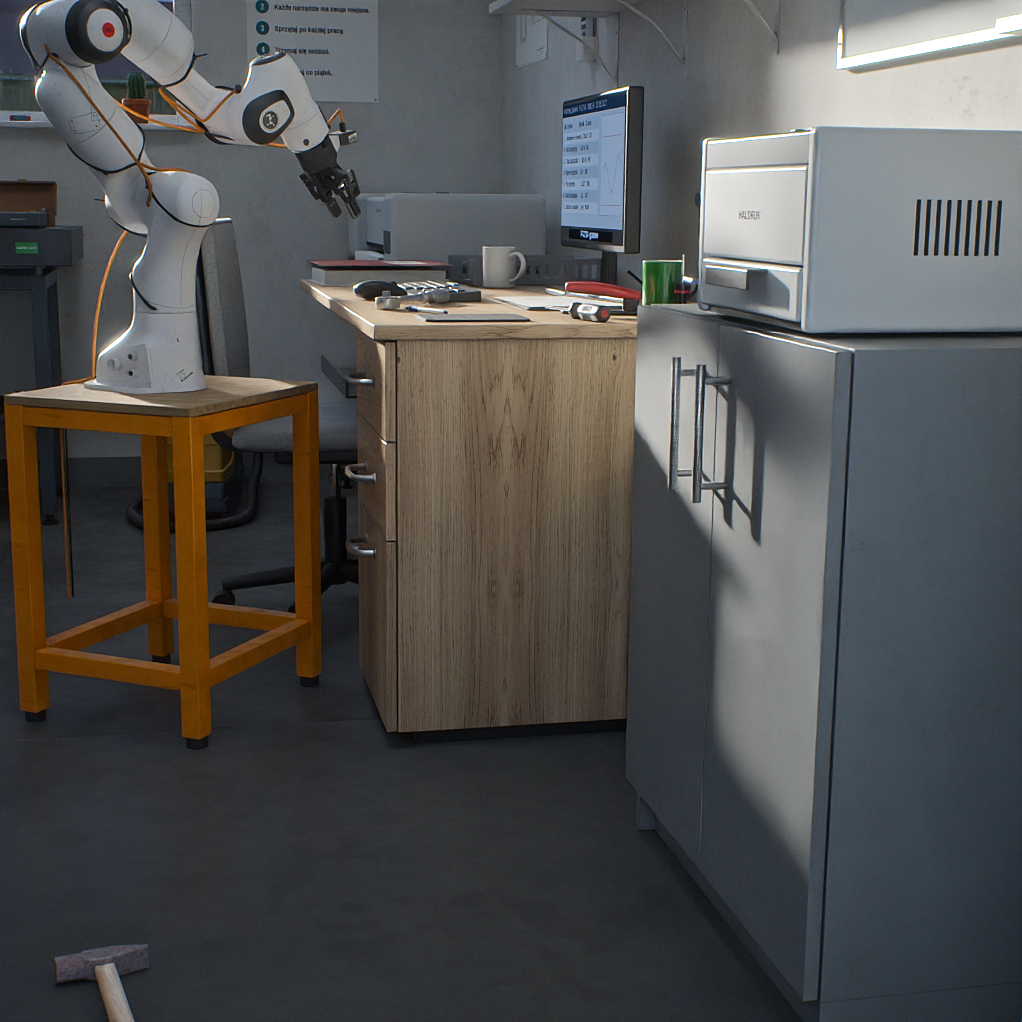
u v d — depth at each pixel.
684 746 2.100
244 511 4.611
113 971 1.888
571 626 2.763
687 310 2.126
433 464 2.653
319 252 5.171
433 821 2.421
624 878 2.224
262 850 2.306
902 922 1.727
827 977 1.720
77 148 2.657
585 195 3.439
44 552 4.213
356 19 5.050
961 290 1.720
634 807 2.485
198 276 3.279
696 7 3.275
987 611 1.674
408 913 2.108
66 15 2.546
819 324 1.693
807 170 1.679
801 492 1.680
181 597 2.674
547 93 4.568
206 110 2.925
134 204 2.764
